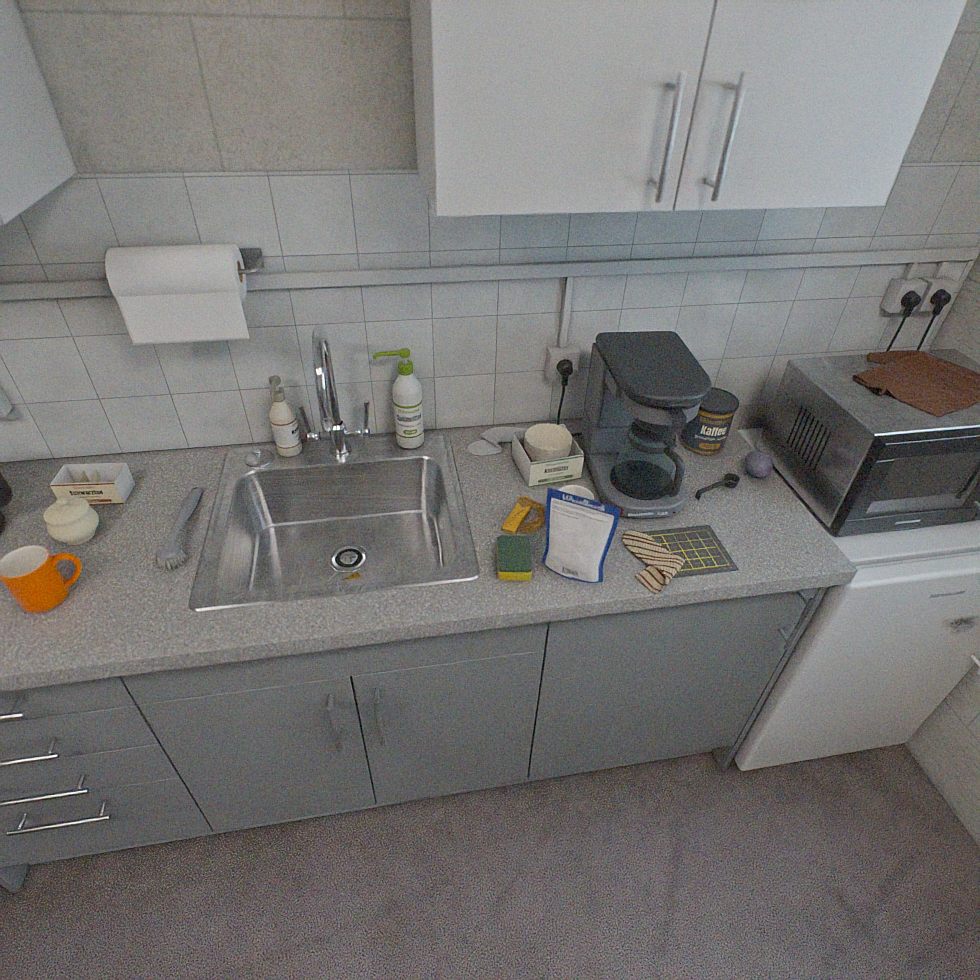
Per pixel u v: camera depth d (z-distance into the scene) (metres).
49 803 1.330
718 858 1.657
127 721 1.200
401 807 1.739
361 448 1.512
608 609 1.176
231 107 1.093
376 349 1.421
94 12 0.984
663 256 1.401
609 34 0.842
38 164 0.981
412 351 1.440
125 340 1.309
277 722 1.289
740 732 1.700
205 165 1.141
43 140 1.004
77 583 1.160
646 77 0.883
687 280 1.448
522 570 1.173
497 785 1.784
